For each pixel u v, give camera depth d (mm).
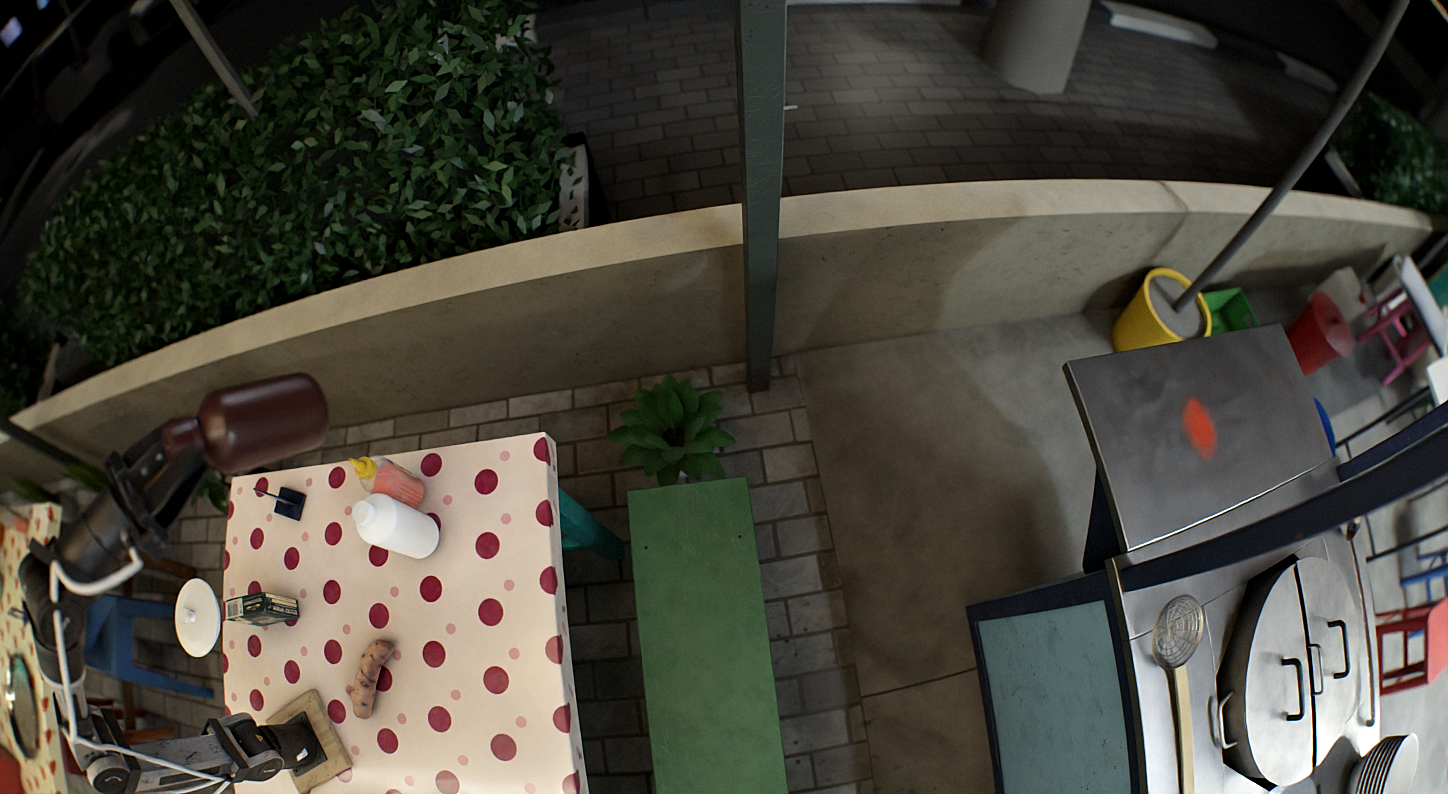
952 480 1519
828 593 1426
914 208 1236
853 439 1593
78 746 235
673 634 1004
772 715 928
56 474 1686
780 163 875
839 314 1545
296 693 699
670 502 1110
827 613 1404
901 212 1232
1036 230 1270
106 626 1006
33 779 496
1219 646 521
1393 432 1325
